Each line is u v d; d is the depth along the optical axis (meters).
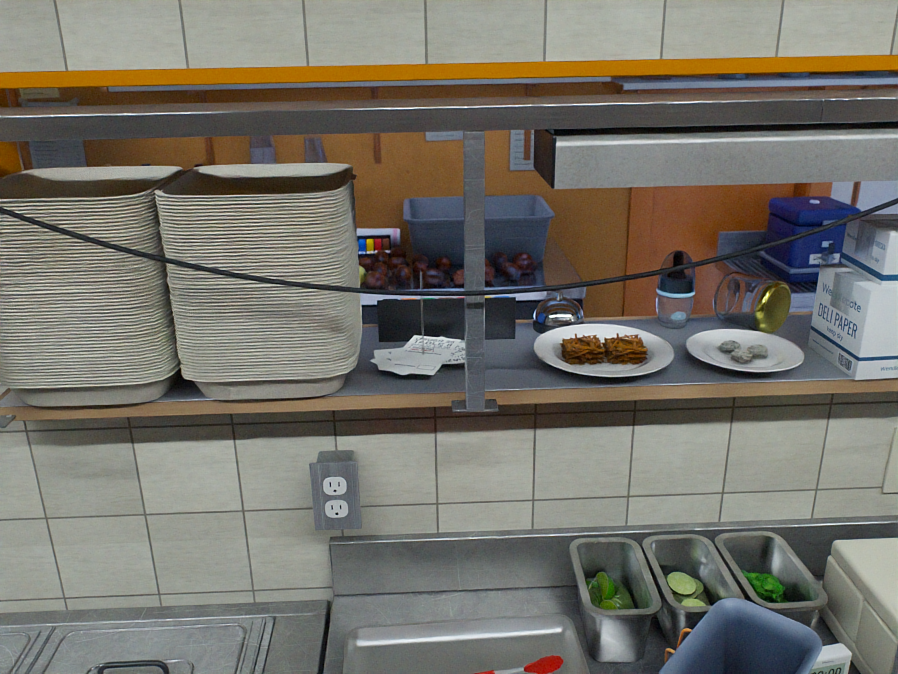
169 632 1.231
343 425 1.204
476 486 1.251
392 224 3.225
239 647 1.198
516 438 1.224
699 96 0.972
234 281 1.017
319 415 1.196
